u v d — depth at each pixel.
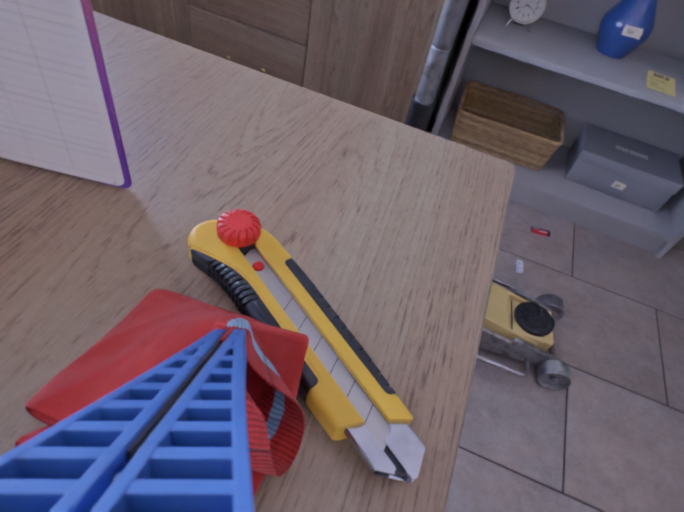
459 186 0.358
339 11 1.298
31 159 0.290
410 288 0.282
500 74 1.649
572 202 1.508
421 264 0.297
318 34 1.359
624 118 1.599
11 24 0.225
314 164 0.346
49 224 0.269
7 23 0.225
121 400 0.109
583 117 1.645
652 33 1.413
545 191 1.521
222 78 0.403
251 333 0.176
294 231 0.298
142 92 0.370
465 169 0.374
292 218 0.305
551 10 1.466
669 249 1.570
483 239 0.322
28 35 0.228
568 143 1.725
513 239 1.474
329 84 1.459
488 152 1.599
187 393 0.112
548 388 1.129
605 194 1.566
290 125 0.374
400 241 0.308
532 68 1.598
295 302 0.245
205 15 1.452
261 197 0.313
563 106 1.645
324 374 0.216
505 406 1.083
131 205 0.289
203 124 0.356
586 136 1.560
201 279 0.262
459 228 0.326
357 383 0.220
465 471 0.969
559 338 1.242
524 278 1.368
